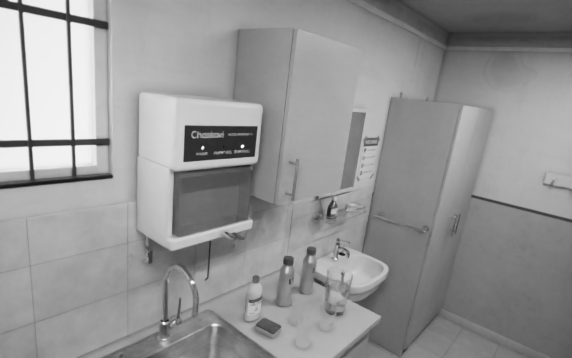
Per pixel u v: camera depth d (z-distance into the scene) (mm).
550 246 2832
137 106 1223
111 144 1199
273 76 1362
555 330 2882
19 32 953
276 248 2018
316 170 1580
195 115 1116
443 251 2907
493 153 3004
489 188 3057
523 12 2262
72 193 1138
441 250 2849
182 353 1455
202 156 1175
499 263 3081
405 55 2610
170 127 1094
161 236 1214
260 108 1319
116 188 1242
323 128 1537
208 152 1189
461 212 3026
